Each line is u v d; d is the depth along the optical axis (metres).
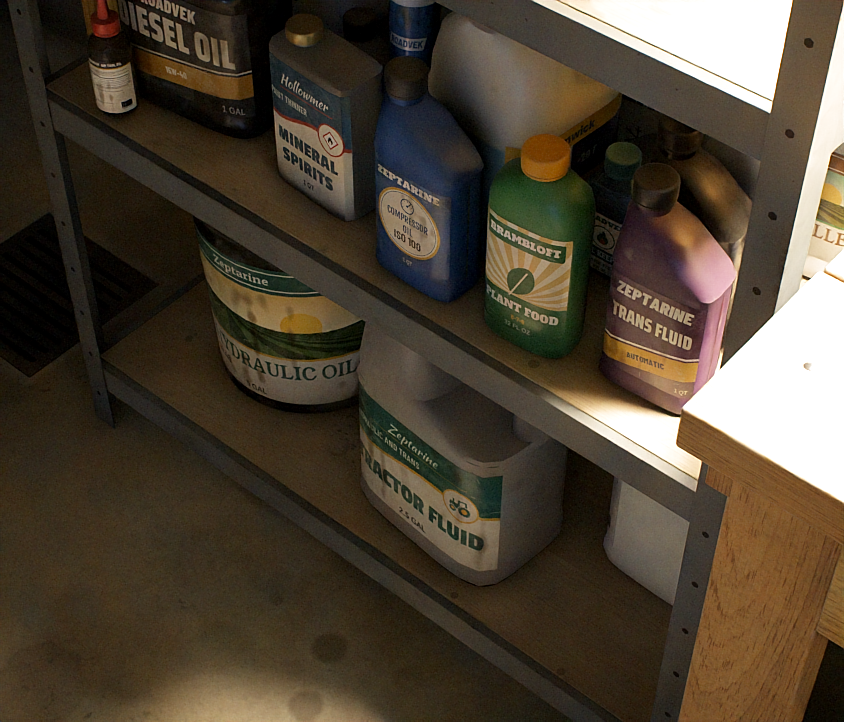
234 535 2.113
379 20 1.935
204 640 2.002
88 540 2.107
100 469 2.188
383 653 1.990
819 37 1.074
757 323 1.268
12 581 2.062
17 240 2.500
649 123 1.658
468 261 1.588
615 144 1.541
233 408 2.103
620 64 1.211
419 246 1.572
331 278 1.649
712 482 1.145
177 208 2.550
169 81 1.778
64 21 2.890
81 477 2.179
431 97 1.508
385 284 1.627
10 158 2.633
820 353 1.065
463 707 1.939
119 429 2.237
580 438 1.518
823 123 1.126
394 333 1.629
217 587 2.057
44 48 1.838
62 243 2.014
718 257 1.406
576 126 1.548
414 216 1.550
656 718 1.710
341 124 1.596
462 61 1.512
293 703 1.942
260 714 1.932
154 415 2.129
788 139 1.141
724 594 1.212
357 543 1.956
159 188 1.780
